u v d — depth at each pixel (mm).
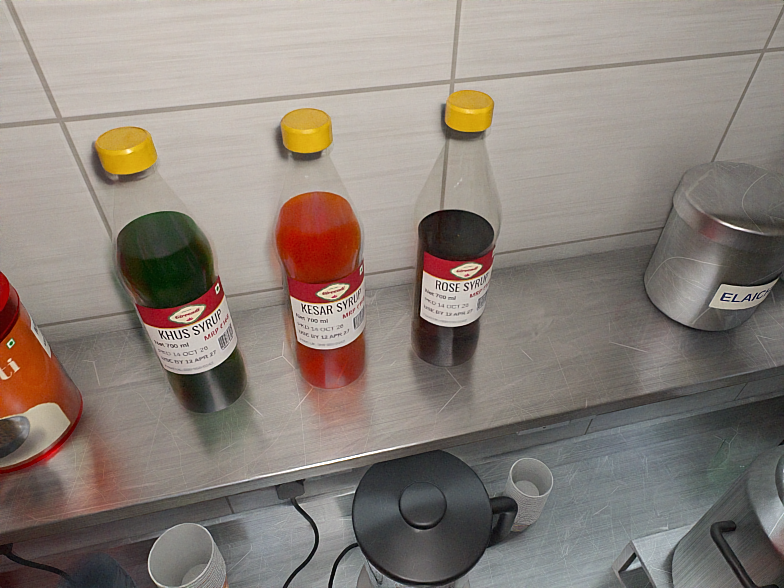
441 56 442
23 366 410
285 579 875
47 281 498
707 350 544
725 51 502
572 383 514
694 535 740
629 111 522
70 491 436
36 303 511
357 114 459
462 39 437
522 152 525
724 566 655
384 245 564
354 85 442
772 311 582
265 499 861
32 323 428
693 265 519
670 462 1024
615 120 526
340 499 899
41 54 375
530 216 584
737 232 472
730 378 524
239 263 535
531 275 619
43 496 433
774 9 485
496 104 484
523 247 614
